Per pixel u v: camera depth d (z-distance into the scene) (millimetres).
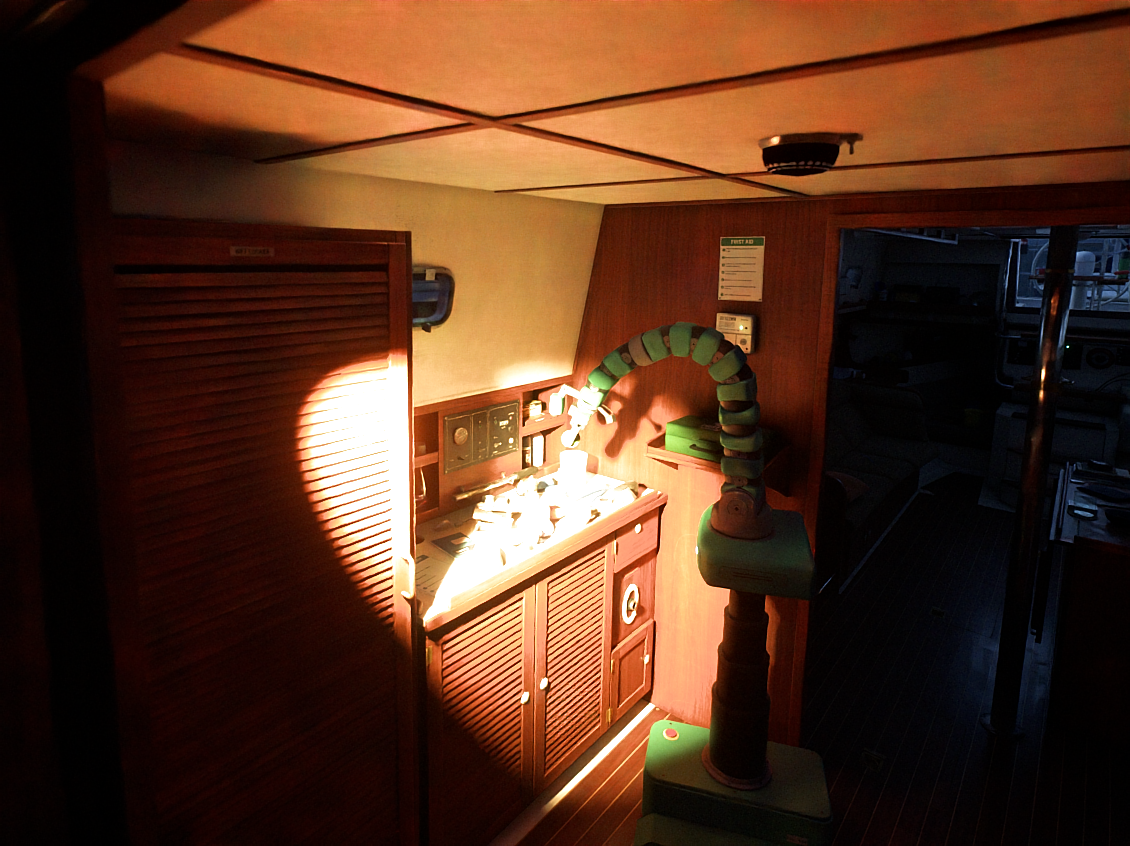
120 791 468
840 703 2504
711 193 1931
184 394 1015
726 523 1742
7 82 426
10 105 428
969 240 5333
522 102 822
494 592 1674
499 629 1739
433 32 566
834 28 541
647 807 1861
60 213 428
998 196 1640
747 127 954
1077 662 2337
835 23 529
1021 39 543
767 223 2027
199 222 1021
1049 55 602
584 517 2036
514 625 1789
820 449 1974
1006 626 2324
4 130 427
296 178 1468
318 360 1193
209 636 1087
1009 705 2336
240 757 1153
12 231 435
